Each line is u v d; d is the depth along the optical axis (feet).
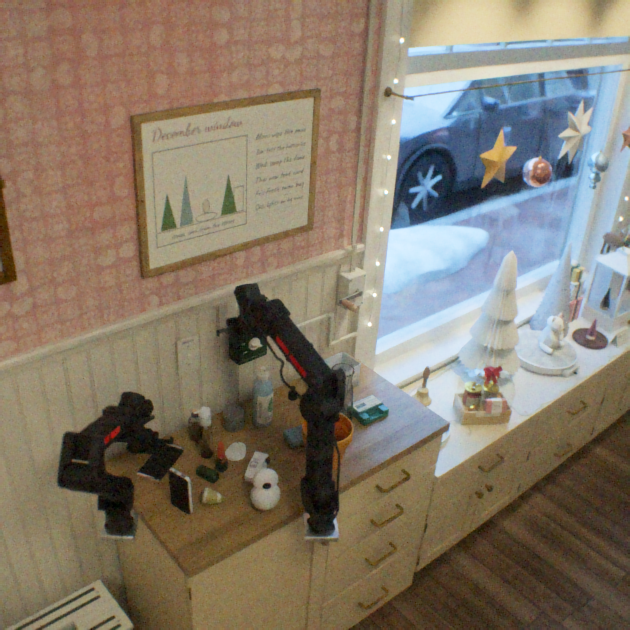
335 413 5.152
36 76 4.518
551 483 10.388
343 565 6.972
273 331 5.261
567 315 10.203
